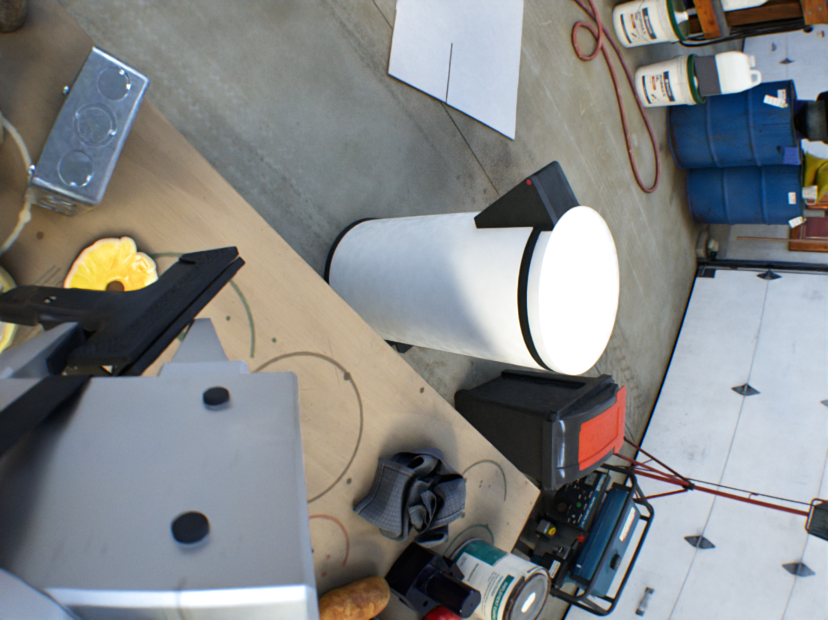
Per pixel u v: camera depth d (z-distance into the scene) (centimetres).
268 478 8.4
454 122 167.6
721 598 220.8
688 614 225.7
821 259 312.9
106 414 9.6
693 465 280.7
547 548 203.8
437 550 66.5
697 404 304.7
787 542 217.5
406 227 121.5
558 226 90.1
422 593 58.5
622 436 167.0
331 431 52.8
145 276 37.7
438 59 158.9
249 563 6.6
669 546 257.6
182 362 13.2
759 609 204.4
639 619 239.3
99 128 26.7
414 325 116.1
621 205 263.4
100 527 6.7
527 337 92.4
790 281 314.0
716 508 255.2
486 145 180.0
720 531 245.2
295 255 48.4
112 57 26.5
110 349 15.4
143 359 15.5
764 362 292.2
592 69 234.6
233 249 21.7
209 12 106.2
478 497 71.8
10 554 5.7
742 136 278.6
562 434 144.2
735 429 278.6
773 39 498.8
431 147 160.9
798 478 235.0
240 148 116.7
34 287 21.1
